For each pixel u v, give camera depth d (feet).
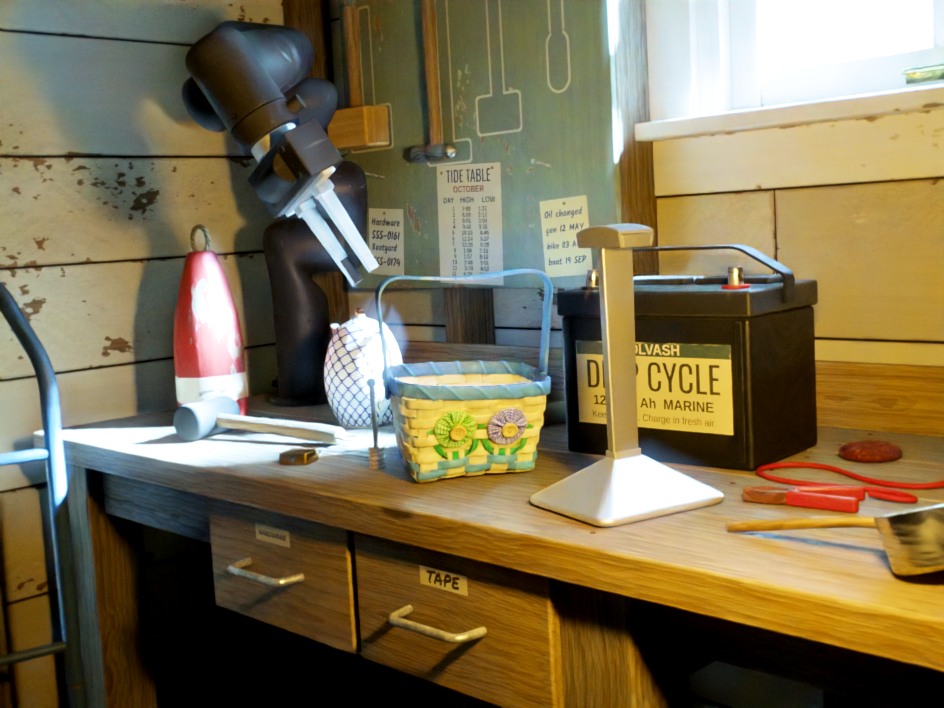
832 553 3.106
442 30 6.298
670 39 5.612
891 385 4.663
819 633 2.794
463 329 6.540
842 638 2.751
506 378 4.603
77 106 6.440
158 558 6.893
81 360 6.506
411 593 3.974
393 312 7.364
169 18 6.829
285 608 4.541
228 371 5.851
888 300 5.003
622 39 5.572
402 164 6.650
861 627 2.713
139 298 6.746
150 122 6.758
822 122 5.108
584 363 4.554
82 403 6.515
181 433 5.382
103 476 5.810
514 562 3.518
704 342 4.187
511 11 5.927
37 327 6.320
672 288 4.384
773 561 3.065
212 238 7.084
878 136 4.926
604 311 3.668
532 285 6.030
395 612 3.921
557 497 3.707
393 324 7.408
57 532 5.304
